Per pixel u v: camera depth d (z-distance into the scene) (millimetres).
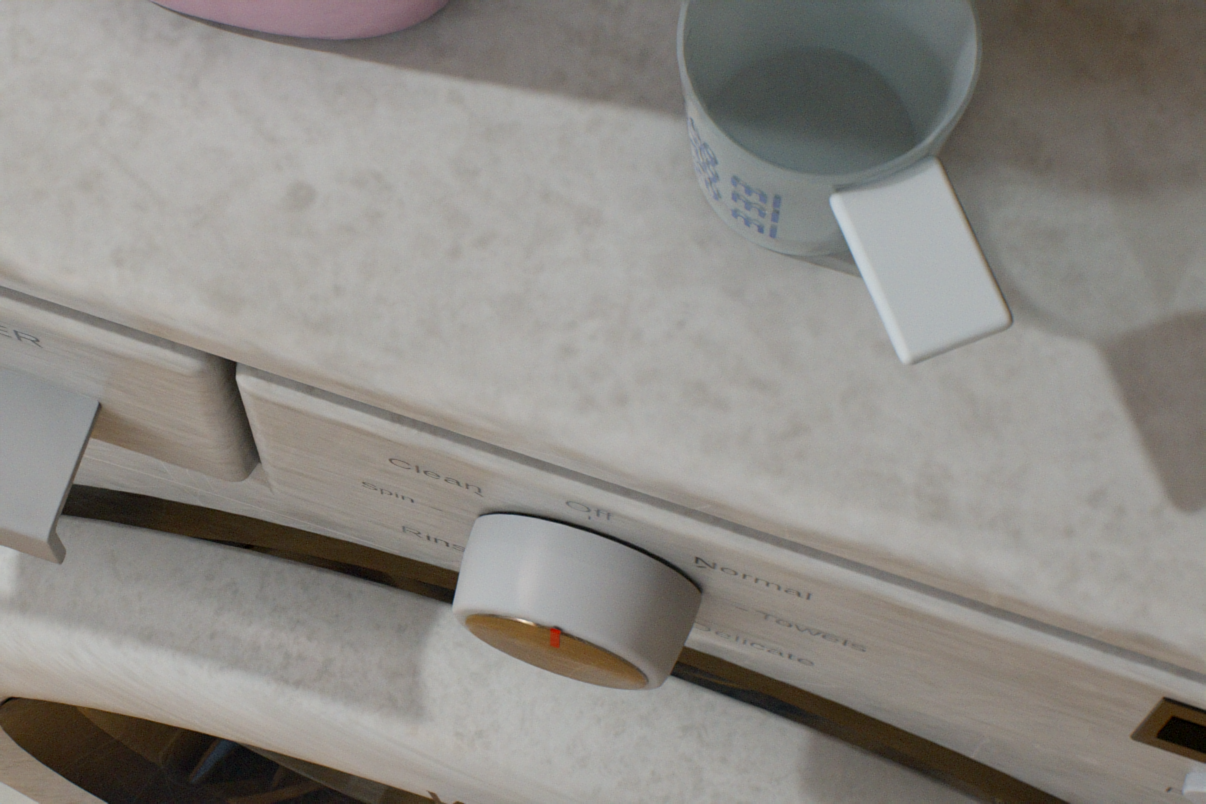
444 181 691
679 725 820
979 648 700
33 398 770
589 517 710
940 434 668
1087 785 807
